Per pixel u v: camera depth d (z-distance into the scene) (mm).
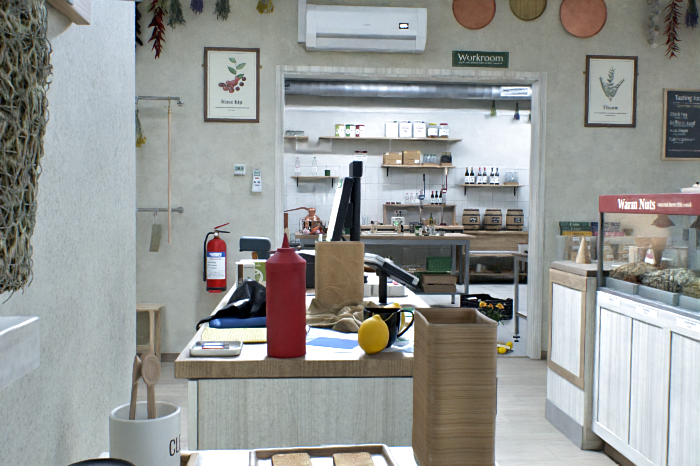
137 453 622
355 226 2716
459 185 10684
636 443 2943
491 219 10432
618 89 5307
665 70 5336
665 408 2703
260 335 1494
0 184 349
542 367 5090
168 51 5044
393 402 1312
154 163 5073
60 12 656
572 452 3350
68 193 683
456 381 711
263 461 753
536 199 5300
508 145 10755
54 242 645
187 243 5117
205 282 5140
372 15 4933
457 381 711
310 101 10491
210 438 1288
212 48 5050
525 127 10762
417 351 786
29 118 368
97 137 780
